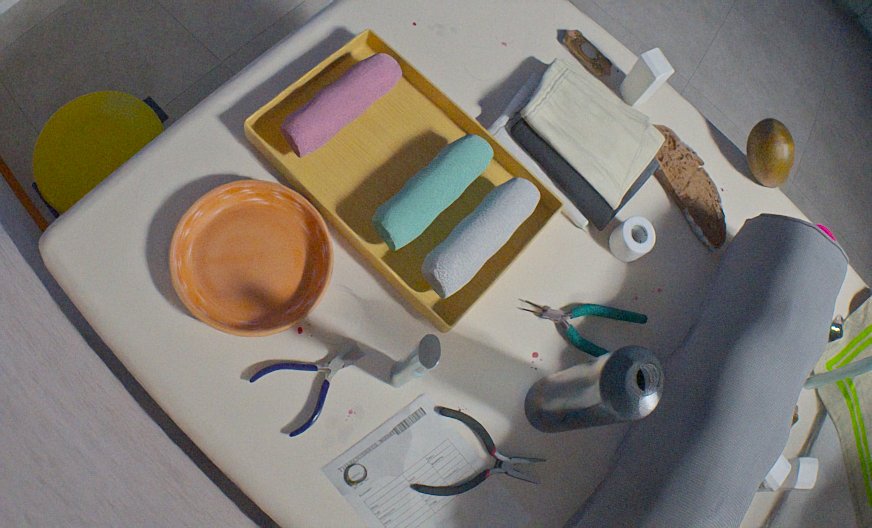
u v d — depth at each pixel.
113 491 0.274
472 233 0.607
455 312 0.615
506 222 0.616
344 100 0.671
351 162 0.687
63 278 0.612
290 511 0.515
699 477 0.401
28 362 0.339
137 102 1.081
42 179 0.998
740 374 0.451
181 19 1.609
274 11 1.638
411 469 0.538
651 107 0.754
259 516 0.625
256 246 0.628
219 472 0.686
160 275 0.616
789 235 0.533
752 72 1.676
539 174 0.680
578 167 0.663
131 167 0.673
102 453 0.321
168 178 0.667
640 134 0.703
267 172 0.679
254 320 0.593
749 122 1.583
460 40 0.780
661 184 0.701
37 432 0.249
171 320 0.595
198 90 1.510
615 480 0.460
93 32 1.575
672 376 0.518
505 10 0.809
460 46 0.775
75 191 0.990
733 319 0.507
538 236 0.662
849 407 0.534
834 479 0.492
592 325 0.615
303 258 0.627
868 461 0.496
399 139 0.705
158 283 0.612
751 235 0.574
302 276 0.619
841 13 1.883
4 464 0.184
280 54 0.753
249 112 0.712
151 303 0.601
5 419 0.224
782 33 1.777
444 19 0.794
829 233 0.648
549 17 0.810
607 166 0.673
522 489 0.530
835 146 1.571
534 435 0.558
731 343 0.479
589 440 0.554
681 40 1.705
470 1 0.812
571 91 0.718
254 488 0.526
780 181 0.675
